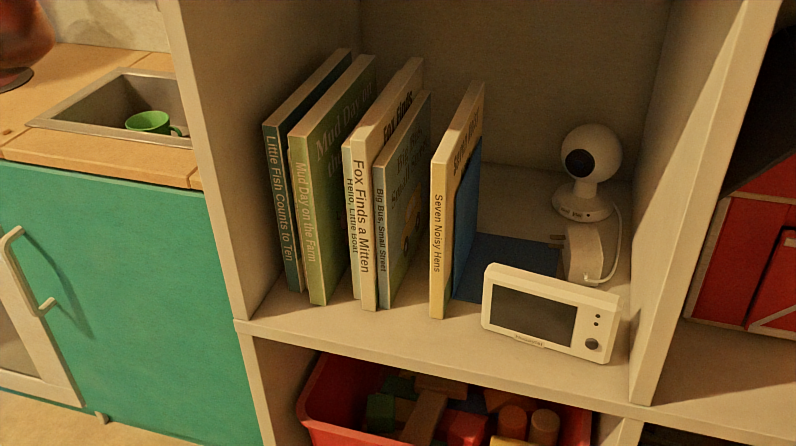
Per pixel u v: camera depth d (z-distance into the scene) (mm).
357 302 671
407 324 643
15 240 813
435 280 618
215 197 564
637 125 803
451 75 838
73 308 863
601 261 658
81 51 955
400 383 1027
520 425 887
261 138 616
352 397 953
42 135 741
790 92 561
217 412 907
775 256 562
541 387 578
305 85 635
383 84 875
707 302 618
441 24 803
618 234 755
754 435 536
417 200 704
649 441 944
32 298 824
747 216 556
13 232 783
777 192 536
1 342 1146
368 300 650
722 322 626
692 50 517
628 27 740
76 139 731
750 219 556
